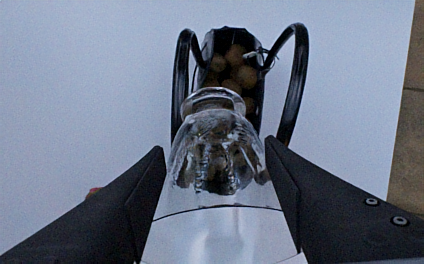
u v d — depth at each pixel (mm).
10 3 742
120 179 105
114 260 77
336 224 67
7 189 762
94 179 752
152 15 730
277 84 726
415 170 1479
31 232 764
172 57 733
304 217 82
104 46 738
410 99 1465
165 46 732
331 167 729
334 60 718
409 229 60
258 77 515
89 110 746
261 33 722
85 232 73
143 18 731
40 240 71
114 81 740
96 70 741
